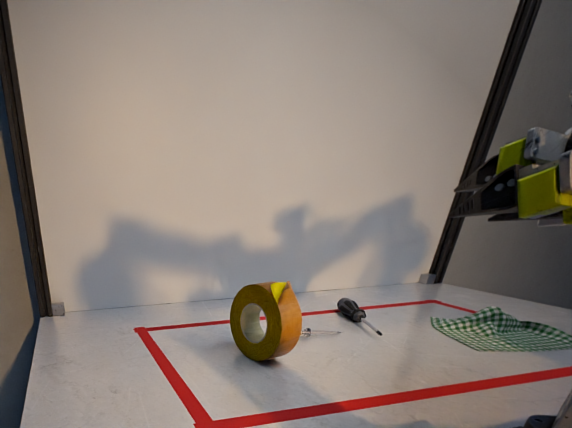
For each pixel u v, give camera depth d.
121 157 0.753
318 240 0.942
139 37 0.674
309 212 0.903
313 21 0.726
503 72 0.842
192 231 0.856
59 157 0.728
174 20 0.675
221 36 0.702
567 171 0.243
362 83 0.799
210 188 0.822
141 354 0.617
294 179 0.857
